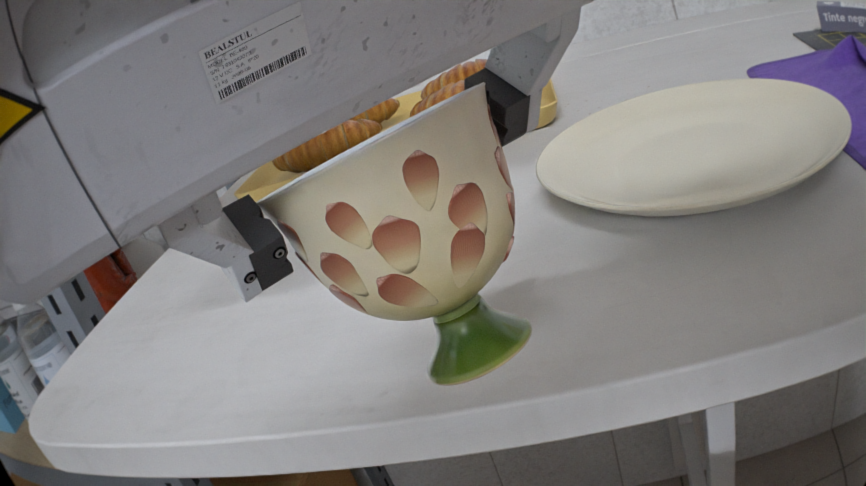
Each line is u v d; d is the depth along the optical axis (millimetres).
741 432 955
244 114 111
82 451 270
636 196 310
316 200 149
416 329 280
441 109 148
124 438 265
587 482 1036
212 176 114
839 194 259
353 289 161
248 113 111
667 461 997
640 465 1007
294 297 349
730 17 646
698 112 383
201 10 93
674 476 1011
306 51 111
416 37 127
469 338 177
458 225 153
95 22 83
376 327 292
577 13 171
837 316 192
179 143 105
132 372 325
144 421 275
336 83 121
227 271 156
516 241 326
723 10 690
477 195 156
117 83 90
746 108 364
